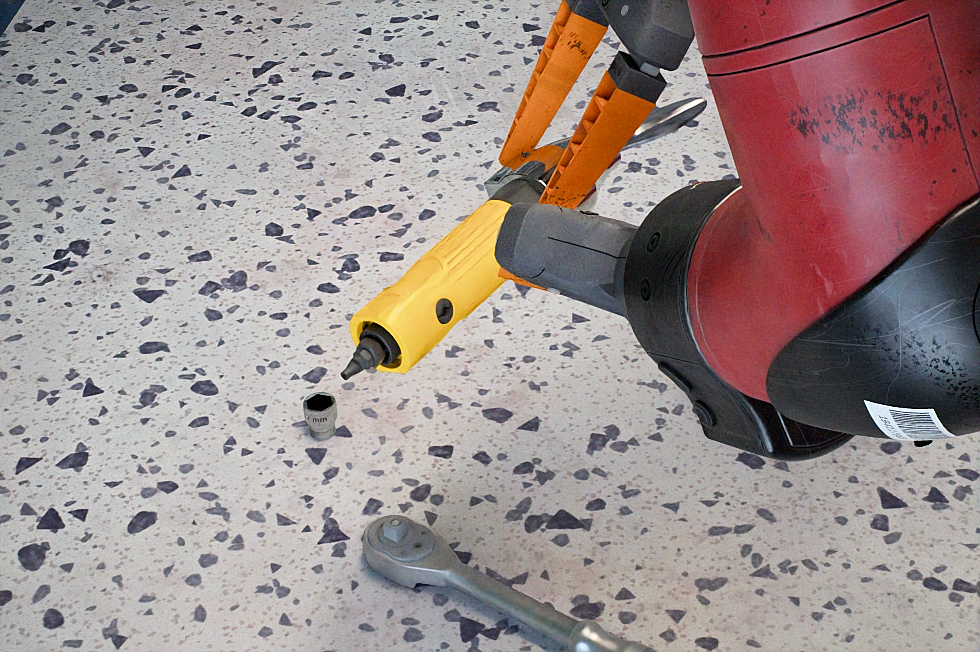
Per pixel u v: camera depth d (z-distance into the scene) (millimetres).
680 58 793
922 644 946
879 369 467
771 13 450
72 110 1505
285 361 1185
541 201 848
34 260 1304
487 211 855
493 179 897
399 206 1352
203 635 970
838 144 453
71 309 1247
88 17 1665
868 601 975
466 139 1439
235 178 1397
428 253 835
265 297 1252
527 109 903
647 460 1084
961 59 451
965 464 1071
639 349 1183
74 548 1034
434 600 987
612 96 798
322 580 1004
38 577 1014
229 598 994
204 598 995
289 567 1014
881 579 989
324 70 1554
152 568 1017
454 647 956
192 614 984
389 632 967
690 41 791
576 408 1131
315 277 1272
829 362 480
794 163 463
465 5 1660
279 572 1011
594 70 1536
